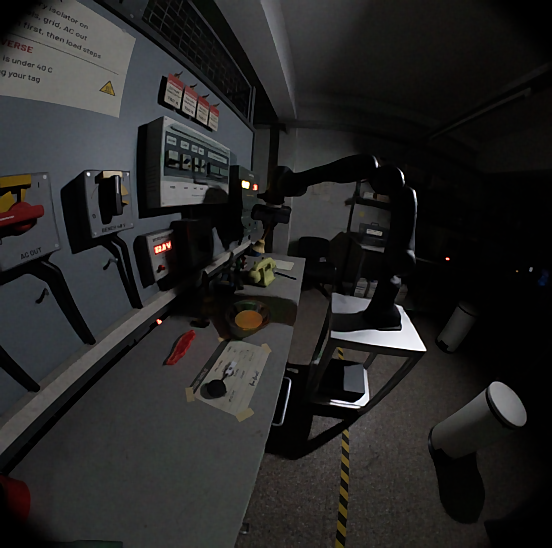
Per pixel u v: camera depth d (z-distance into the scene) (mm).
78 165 147
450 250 1516
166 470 120
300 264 1083
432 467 304
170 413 224
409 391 886
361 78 982
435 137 913
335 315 738
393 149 1626
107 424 146
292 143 1859
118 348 301
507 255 1338
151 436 167
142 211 351
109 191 193
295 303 660
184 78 274
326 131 1785
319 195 2210
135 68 133
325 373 937
